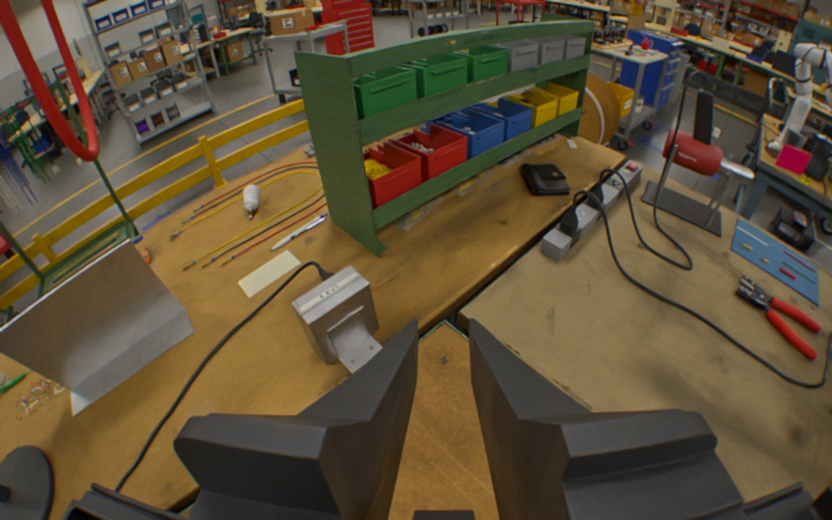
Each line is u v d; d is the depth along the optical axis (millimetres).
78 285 384
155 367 510
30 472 327
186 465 50
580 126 2176
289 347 539
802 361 423
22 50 196
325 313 453
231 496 53
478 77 611
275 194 855
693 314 525
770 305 515
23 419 407
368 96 487
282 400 475
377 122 506
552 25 652
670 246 654
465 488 383
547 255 651
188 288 640
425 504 371
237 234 751
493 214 746
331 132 554
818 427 337
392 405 87
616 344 507
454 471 399
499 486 83
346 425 57
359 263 663
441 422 447
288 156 1001
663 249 649
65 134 288
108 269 415
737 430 374
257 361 521
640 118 2692
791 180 1122
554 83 960
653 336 509
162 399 468
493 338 106
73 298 387
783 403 382
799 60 1102
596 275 611
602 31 2358
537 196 788
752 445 351
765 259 603
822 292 521
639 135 3025
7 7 163
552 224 739
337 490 51
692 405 416
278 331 562
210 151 2457
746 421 379
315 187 862
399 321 567
